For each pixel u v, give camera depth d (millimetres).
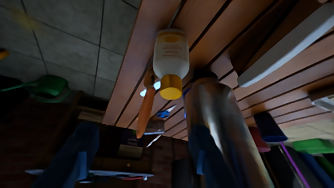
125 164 1503
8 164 1534
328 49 314
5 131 1652
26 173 1542
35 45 1227
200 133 139
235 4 244
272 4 251
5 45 1252
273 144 3063
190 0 240
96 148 138
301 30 203
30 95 1879
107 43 1157
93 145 125
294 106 497
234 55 329
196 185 204
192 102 279
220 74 382
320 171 3006
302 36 200
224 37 292
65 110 1992
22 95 1743
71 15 996
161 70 204
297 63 344
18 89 1641
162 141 2391
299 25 207
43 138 1733
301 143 2712
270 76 382
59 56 1306
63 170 91
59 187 82
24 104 1845
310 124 2183
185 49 233
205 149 118
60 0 929
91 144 117
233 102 258
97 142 138
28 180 1524
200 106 258
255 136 630
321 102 449
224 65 355
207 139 136
